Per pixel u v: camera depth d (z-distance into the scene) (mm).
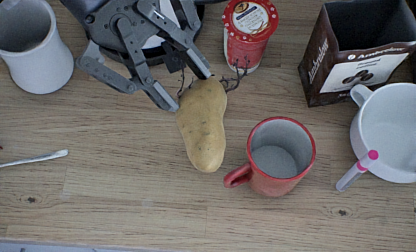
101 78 511
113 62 793
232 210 719
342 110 772
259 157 739
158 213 717
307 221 716
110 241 703
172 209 719
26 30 753
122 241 703
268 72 791
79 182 730
